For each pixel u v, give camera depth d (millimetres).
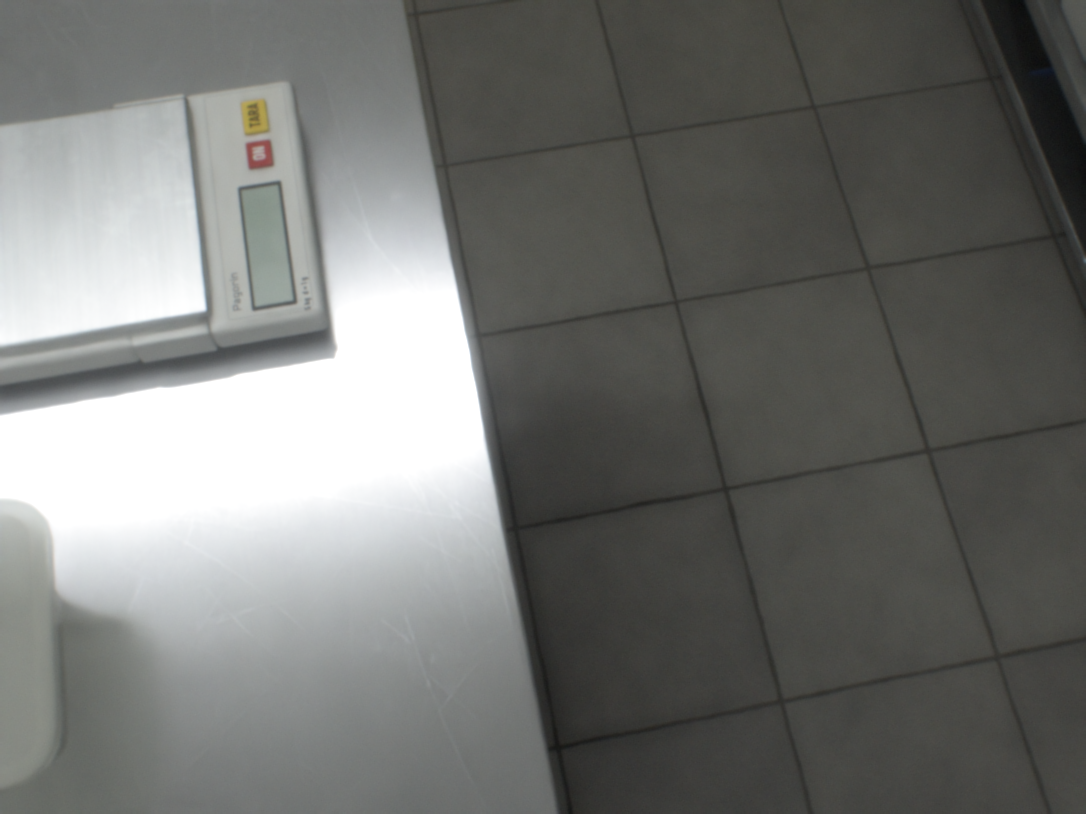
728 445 1793
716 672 1668
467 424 873
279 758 784
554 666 1667
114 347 848
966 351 1858
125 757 782
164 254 863
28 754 686
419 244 927
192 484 852
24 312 844
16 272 856
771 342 1857
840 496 1767
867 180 1970
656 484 1768
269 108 923
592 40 2064
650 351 1848
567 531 1739
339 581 828
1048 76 1906
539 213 1935
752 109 2017
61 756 782
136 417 870
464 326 902
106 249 864
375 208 939
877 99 2029
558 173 1964
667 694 1655
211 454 861
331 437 867
